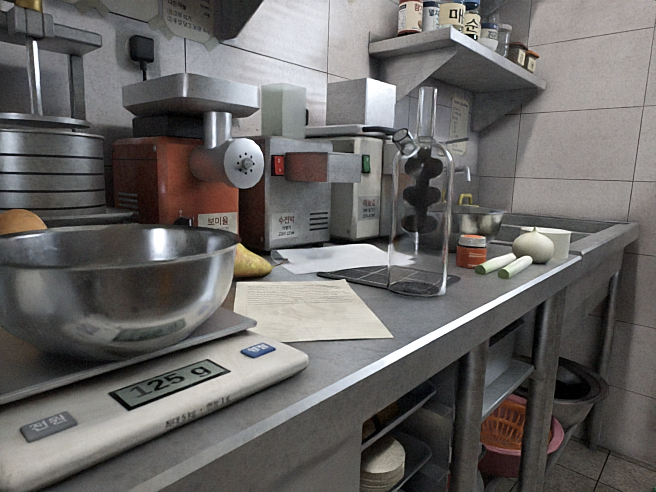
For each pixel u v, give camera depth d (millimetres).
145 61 748
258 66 948
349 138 868
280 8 972
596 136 1558
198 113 635
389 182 951
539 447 923
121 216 548
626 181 1512
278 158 737
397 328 428
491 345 733
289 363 309
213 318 357
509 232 1353
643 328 1523
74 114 643
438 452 649
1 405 241
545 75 1647
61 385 251
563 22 1590
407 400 641
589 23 1537
